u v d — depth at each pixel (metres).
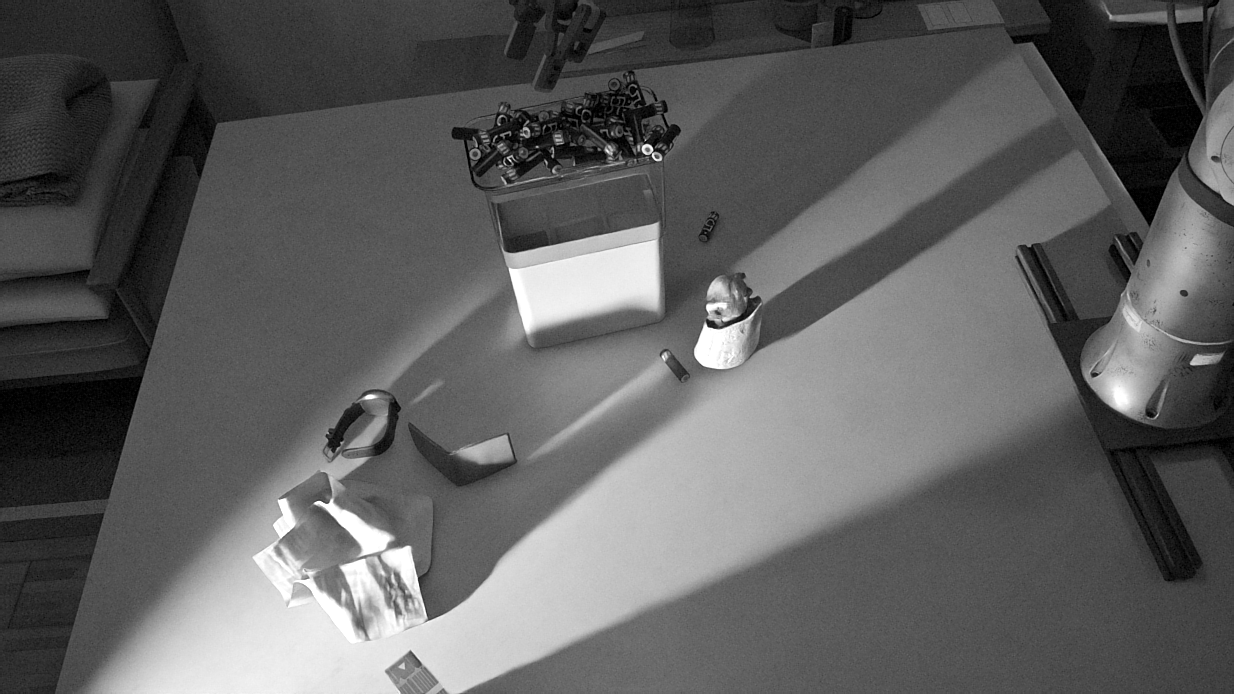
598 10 0.940
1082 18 1.869
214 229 1.507
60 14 2.135
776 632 1.017
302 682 1.028
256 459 1.220
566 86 1.658
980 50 1.619
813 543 1.077
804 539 1.082
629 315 1.280
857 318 1.276
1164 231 0.964
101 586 1.124
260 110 2.490
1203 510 1.058
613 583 1.069
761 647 1.008
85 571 2.077
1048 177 1.412
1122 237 1.282
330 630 1.064
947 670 0.975
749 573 1.062
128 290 1.862
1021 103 1.523
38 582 2.070
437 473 1.182
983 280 1.298
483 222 1.459
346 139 1.621
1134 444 1.076
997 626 0.998
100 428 2.317
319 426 1.244
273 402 1.276
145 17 2.157
